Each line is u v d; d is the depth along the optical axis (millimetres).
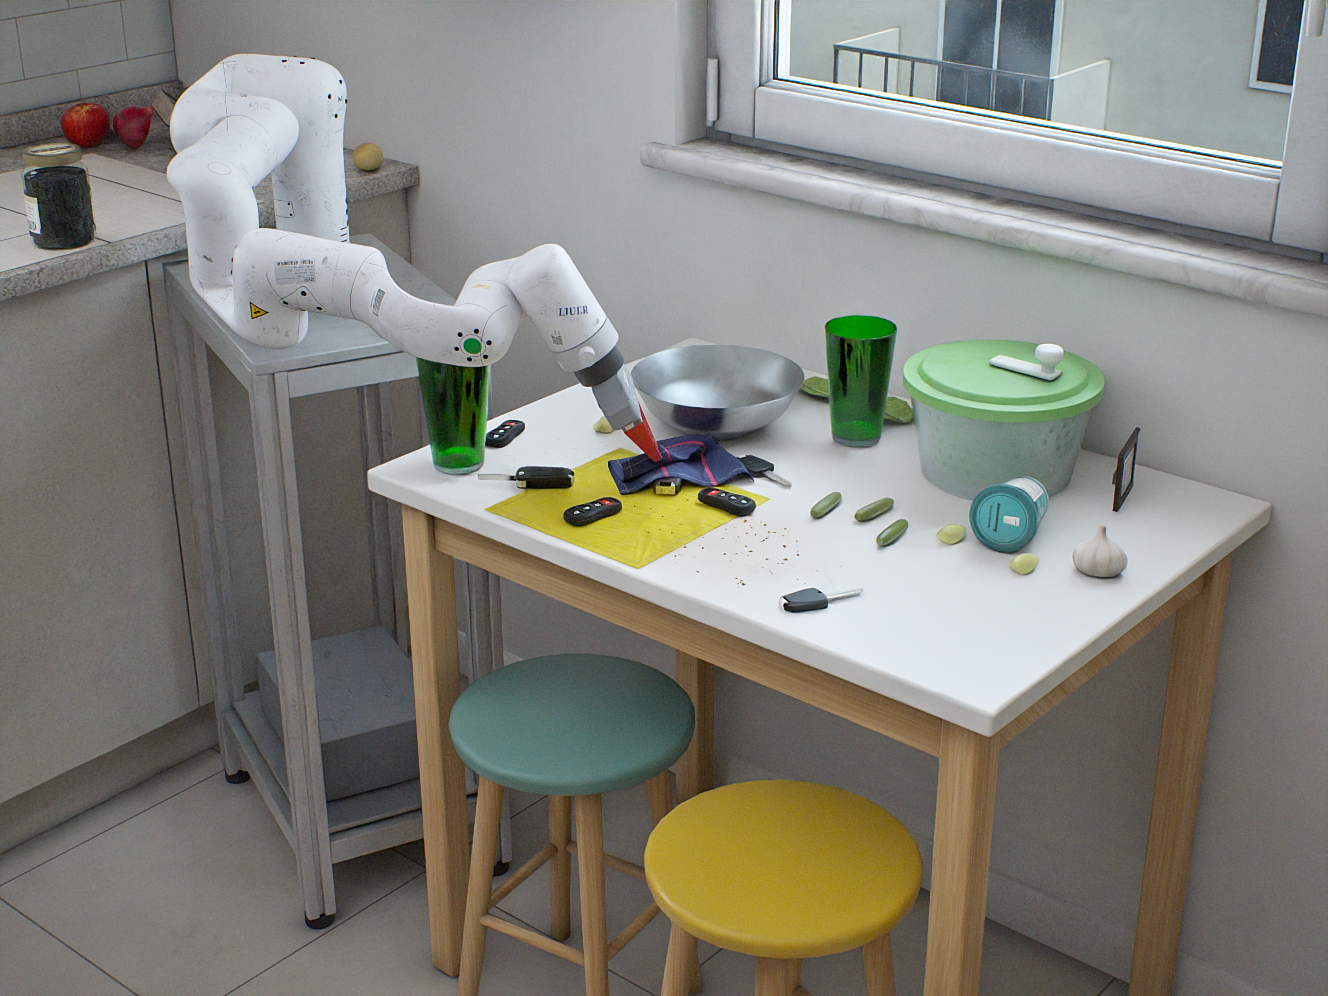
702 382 2484
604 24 2658
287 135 2364
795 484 2259
